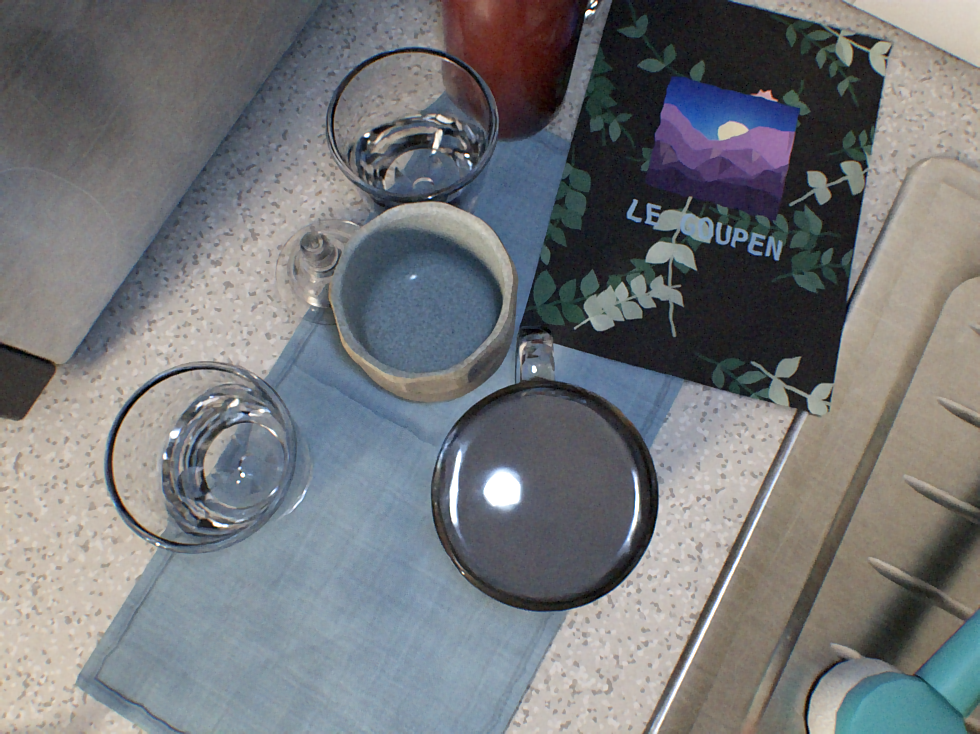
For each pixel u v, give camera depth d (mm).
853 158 377
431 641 324
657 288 359
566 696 322
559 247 361
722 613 327
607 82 384
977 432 354
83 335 334
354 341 281
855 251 368
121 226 320
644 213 367
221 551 330
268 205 368
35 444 341
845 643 332
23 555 330
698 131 379
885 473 349
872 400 350
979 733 323
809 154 378
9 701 317
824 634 333
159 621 324
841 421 347
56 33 239
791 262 365
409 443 342
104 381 347
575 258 361
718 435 347
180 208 366
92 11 248
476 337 337
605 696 322
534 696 322
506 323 283
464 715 318
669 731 316
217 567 329
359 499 336
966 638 298
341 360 349
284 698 317
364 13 392
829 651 332
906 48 394
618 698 322
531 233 365
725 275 362
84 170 282
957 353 362
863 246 369
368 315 334
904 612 336
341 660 321
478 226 291
